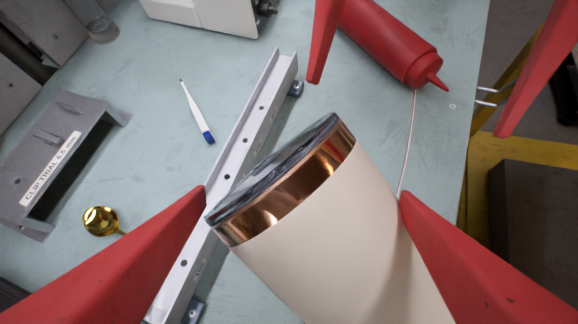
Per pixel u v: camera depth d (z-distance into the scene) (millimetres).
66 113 383
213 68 454
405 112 385
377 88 406
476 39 427
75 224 362
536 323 64
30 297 71
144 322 295
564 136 1300
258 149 362
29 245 356
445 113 378
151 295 97
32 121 444
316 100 408
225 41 477
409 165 352
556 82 1378
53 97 461
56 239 356
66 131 370
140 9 537
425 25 449
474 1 460
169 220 111
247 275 316
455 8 458
